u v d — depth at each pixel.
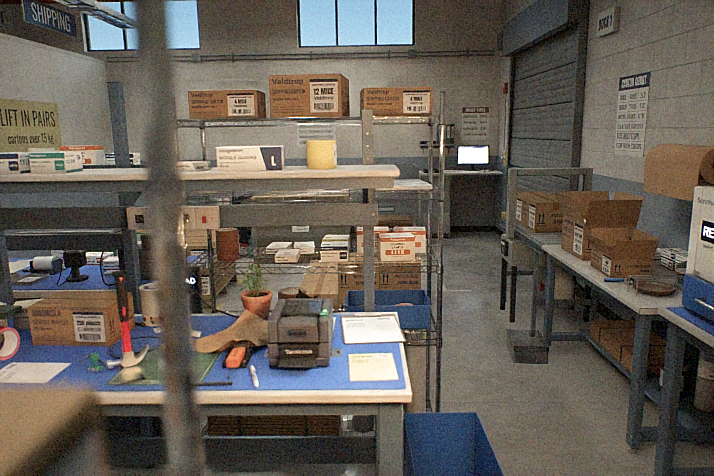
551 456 2.839
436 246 7.982
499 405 3.370
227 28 8.536
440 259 2.586
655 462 2.515
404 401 1.659
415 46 8.537
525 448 2.914
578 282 5.502
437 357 2.682
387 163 8.888
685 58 3.628
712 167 3.065
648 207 4.124
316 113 2.533
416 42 8.526
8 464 0.257
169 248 0.404
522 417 3.226
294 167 2.191
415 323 2.785
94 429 0.330
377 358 1.902
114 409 1.722
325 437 2.490
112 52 8.635
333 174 1.971
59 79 7.366
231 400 1.668
